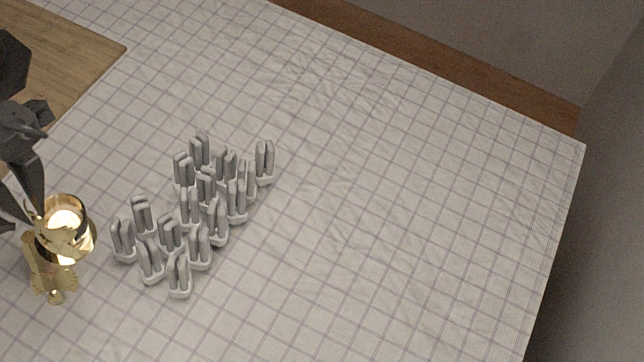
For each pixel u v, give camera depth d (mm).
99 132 1056
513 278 1008
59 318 868
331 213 1030
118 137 1056
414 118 1170
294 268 966
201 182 922
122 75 1133
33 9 1183
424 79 1231
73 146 1033
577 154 1178
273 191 1039
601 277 1325
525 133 1189
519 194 1105
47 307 875
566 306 1476
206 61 1180
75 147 1033
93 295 895
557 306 1550
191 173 952
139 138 1061
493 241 1043
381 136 1135
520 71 2539
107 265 925
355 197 1054
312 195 1045
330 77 1199
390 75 1224
